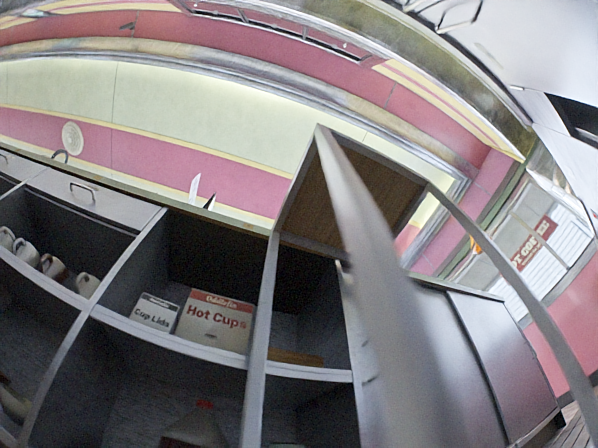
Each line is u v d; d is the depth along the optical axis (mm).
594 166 313
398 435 64
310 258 847
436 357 84
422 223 3122
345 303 670
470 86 1327
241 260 858
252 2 1112
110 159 2557
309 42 1710
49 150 2342
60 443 173
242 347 527
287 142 2525
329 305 751
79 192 587
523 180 1821
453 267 2621
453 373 580
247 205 2997
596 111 228
